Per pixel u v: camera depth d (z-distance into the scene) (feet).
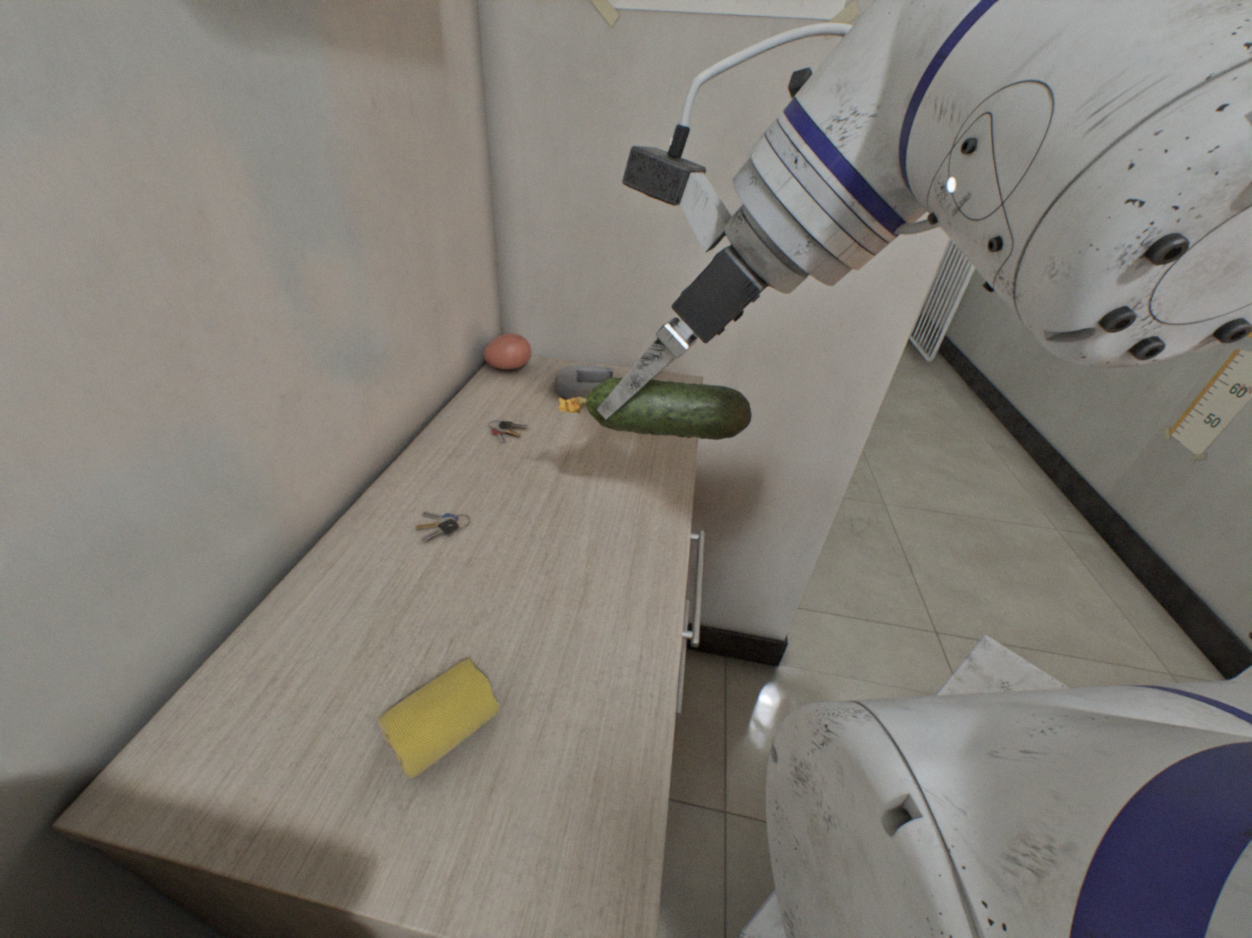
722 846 3.353
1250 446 4.654
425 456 2.123
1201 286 0.519
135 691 1.198
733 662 4.472
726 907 3.098
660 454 2.211
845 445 3.165
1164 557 5.290
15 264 0.876
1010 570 5.541
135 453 1.118
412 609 1.492
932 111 0.690
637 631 1.464
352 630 1.426
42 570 0.981
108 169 0.989
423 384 2.308
